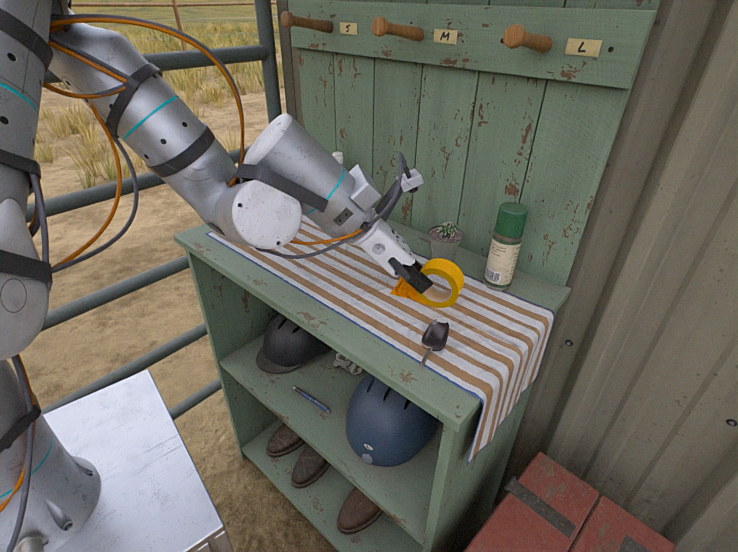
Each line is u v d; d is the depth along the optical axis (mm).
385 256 698
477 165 869
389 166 1027
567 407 999
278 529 1325
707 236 702
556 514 832
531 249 866
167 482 618
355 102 1016
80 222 3041
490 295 829
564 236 808
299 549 1279
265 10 1060
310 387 1164
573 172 749
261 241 583
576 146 729
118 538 555
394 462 965
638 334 847
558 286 859
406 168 665
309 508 1311
